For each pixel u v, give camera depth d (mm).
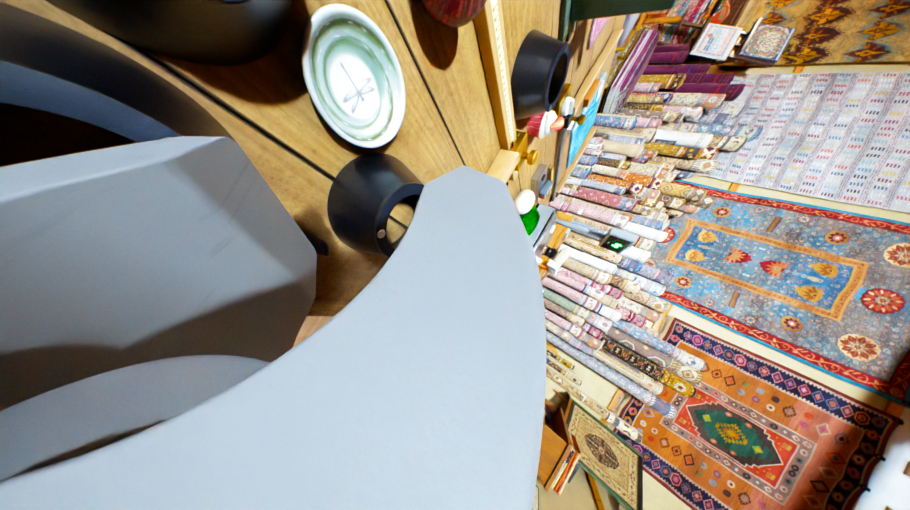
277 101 156
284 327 82
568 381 2817
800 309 2158
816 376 2040
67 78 74
